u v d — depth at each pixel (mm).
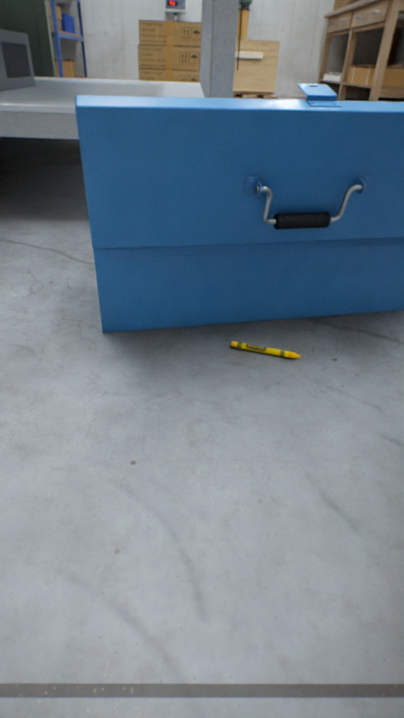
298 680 272
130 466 412
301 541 352
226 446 438
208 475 406
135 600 310
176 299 604
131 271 567
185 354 574
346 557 342
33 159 1636
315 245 598
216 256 579
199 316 627
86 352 571
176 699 262
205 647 286
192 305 614
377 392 519
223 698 263
